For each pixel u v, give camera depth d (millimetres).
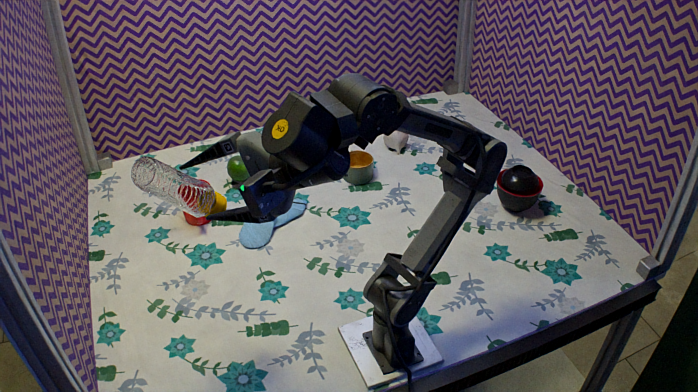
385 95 651
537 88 1492
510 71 1591
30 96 949
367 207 1359
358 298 1128
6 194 699
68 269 989
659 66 1063
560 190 1413
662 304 2065
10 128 778
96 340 1019
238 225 1305
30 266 742
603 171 1320
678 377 1364
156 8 1334
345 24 1577
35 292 734
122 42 1346
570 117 1391
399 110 684
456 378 974
